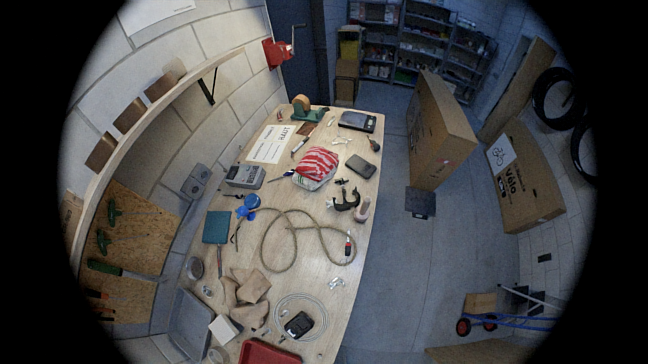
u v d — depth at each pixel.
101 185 0.104
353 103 2.378
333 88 2.342
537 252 0.670
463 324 0.710
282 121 0.918
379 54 2.418
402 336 0.850
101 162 0.114
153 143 0.326
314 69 1.782
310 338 0.357
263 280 0.453
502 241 1.102
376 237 1.364
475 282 0.965
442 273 1.098
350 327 0.956
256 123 0.883
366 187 0.642
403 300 1.033
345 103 2.451
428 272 1.129
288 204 0.623
